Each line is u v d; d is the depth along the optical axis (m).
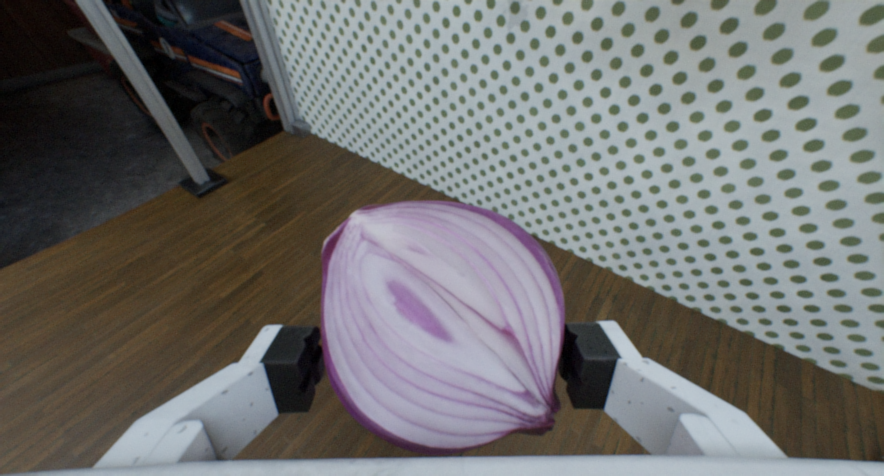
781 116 0.330
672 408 0.078
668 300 0.515
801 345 0.450
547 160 0.498
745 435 0.068
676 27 0.333
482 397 0.092
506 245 0.089
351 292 0.096
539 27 0.400
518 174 0.542
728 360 0.455
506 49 0.436
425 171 0.662
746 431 0.068
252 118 2.357
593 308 0.505
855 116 0.306
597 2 0.355
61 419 0.401
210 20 1.693
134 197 1.810
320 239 0.587
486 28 0.435
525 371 0.096
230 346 0.458
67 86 2.598
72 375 0.433
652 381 0.080
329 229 0.602
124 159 2.027
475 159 0.574
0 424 0.399
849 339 0.416
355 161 0.734
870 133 0.308
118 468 0.056
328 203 0.646
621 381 0.088
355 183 0.686
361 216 0.110
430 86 0.537
